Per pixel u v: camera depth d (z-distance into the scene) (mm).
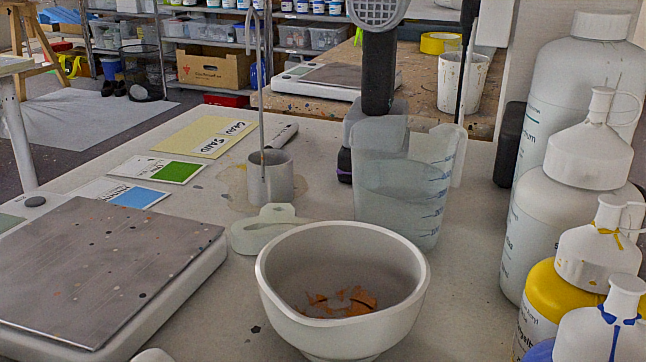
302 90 1022
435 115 940
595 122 371
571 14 659
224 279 449
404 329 335
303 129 780
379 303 397
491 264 474
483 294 435
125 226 462
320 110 1001
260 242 477
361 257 413
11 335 348
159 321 383
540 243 385
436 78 1169
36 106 3692
